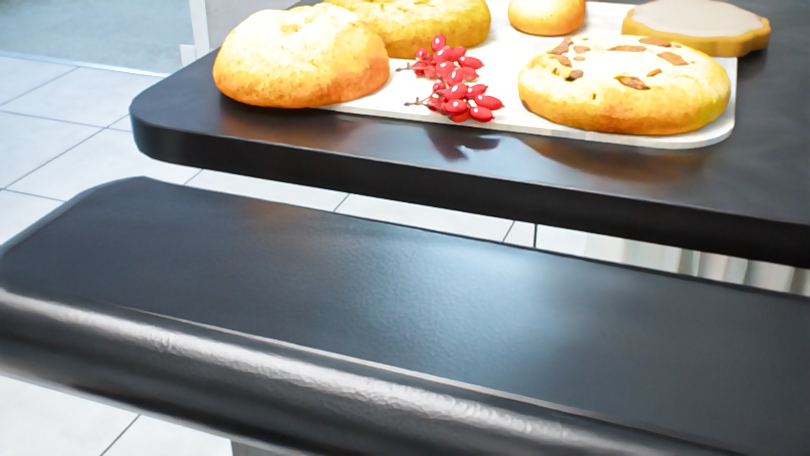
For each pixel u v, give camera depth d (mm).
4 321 289
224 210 337
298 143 359
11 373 294
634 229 319
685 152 345
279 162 363
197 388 266
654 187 320
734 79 404
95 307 286
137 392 274
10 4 3902
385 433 246
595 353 260
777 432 230
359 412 249
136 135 392
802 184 320
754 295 286
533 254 308
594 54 372
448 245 313
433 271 299
